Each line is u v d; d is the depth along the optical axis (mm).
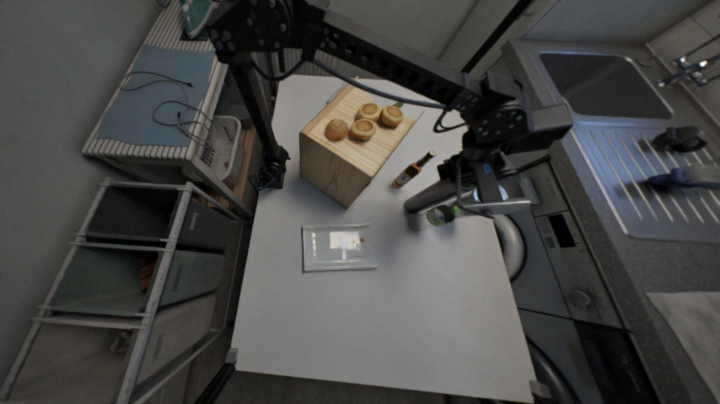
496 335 566
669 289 442
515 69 739
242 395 1076
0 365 495
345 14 1075
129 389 486
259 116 401
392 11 1048
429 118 862
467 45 1025
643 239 482
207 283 906
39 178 545
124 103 689
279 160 563
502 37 835
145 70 751
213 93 743
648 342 422
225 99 1507
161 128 648
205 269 879
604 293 523
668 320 418
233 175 1187
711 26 633
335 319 581
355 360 545
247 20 218
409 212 697
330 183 621
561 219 620
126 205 752
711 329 413
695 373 386
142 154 613
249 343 560
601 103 784
